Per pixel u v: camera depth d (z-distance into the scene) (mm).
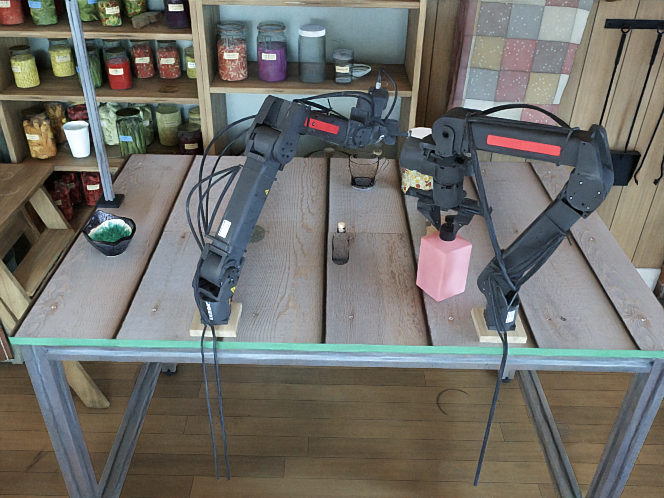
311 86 2103
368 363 1276
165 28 2043
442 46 2286
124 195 1710
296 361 1275
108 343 1242
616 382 2393
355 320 1295
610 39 2264
